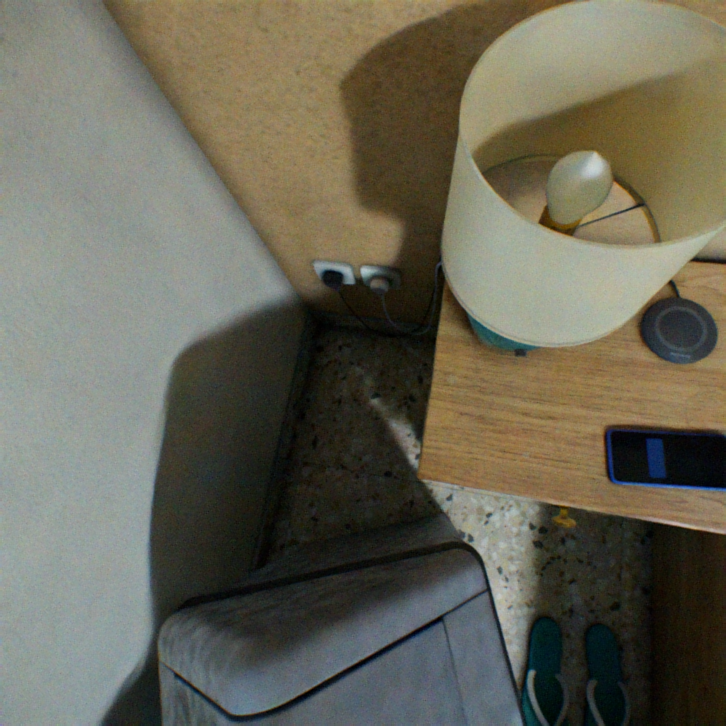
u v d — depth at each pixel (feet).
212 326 2.412
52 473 1.512
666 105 1.189
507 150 1.497
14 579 1.423
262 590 1.723
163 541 2.230
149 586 2.164
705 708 2.578
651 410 2.012
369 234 2.567
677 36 1.045
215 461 2.659
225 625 1.255
